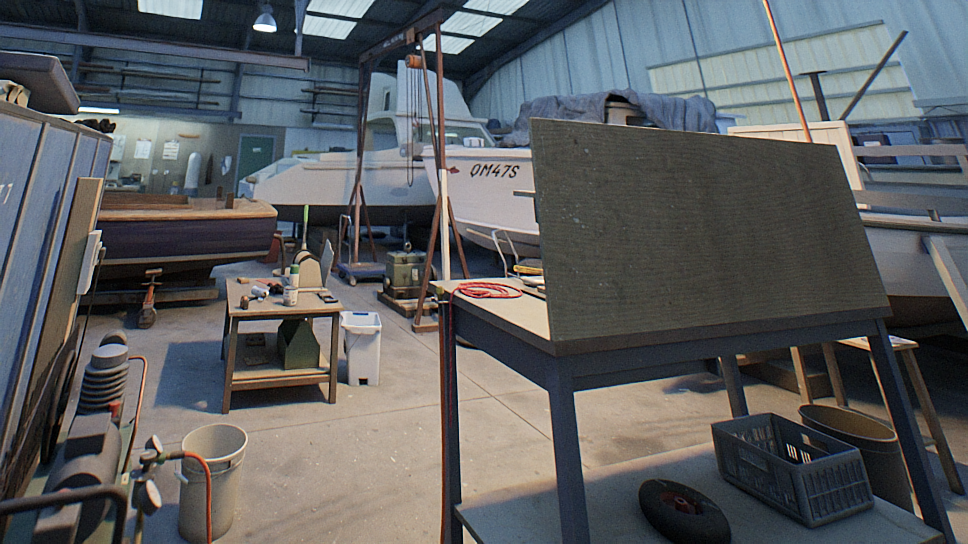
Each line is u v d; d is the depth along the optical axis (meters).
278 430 2.387
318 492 1.944
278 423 2.451
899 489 1.800
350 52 14.024
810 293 1.650
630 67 10.200
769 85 7.634
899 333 3.801
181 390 2.763
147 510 1.073
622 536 1.473
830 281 1.706
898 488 1.801
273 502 1.876
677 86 9.079
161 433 2.320
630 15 10.404
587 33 11.486
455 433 1.658
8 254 1.522
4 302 1.583
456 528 1.563
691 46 9.009
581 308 1.313
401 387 2.912
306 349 2.801
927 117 5.880
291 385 2.653
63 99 3.006
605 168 1.509
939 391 3.162
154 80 12.556
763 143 1.830
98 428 1.167
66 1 10.929
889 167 4.343
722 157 1.721
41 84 2.747
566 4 11.794
